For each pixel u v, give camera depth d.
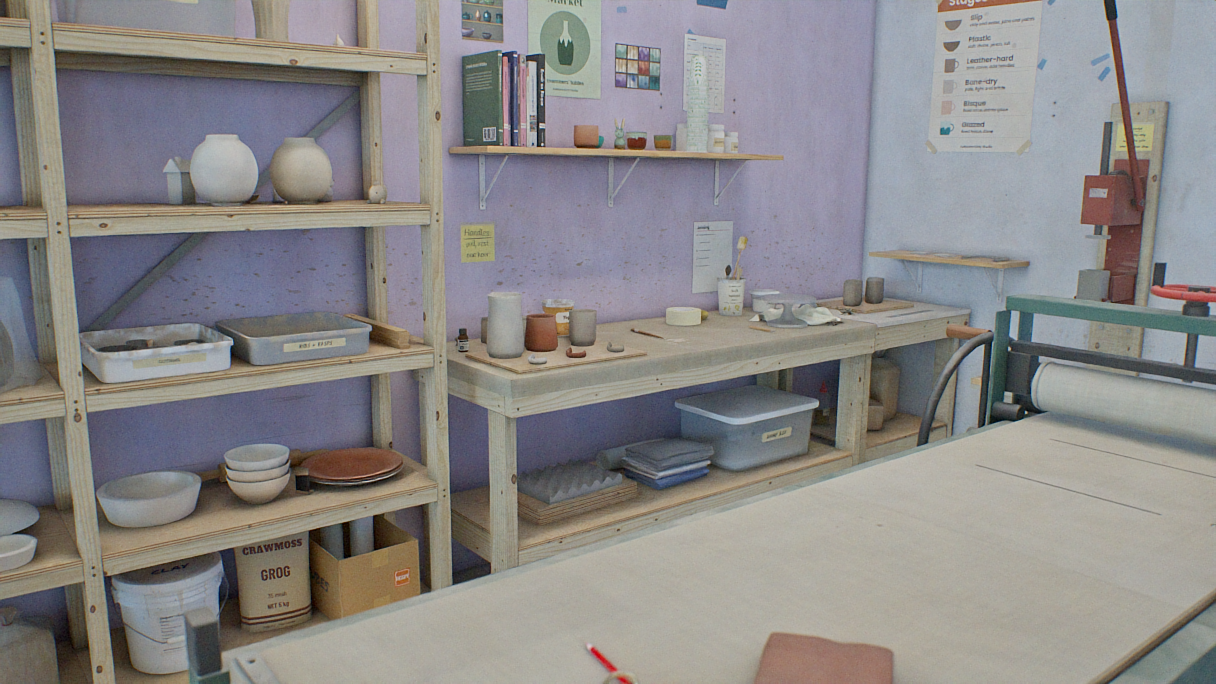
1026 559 1.179
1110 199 3.114
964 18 3.758
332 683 0.878
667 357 2.787
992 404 1.910
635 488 3.015
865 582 1.111
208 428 2.561
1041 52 3.526
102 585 2.037
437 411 2.505
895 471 1.531
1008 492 1.431
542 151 2.827
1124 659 0.936
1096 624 1.005
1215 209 3.111
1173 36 3.154
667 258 3.531
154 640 2.200
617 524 2.824
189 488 2.248
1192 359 1.655
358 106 2.691
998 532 1.269
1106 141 3.118
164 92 2.364
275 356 2.227
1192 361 1.655
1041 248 3.612
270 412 2.664
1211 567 1.154
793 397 3.539
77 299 2.310
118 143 2.315
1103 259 3.391
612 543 1.253
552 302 3.168
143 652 2.234
